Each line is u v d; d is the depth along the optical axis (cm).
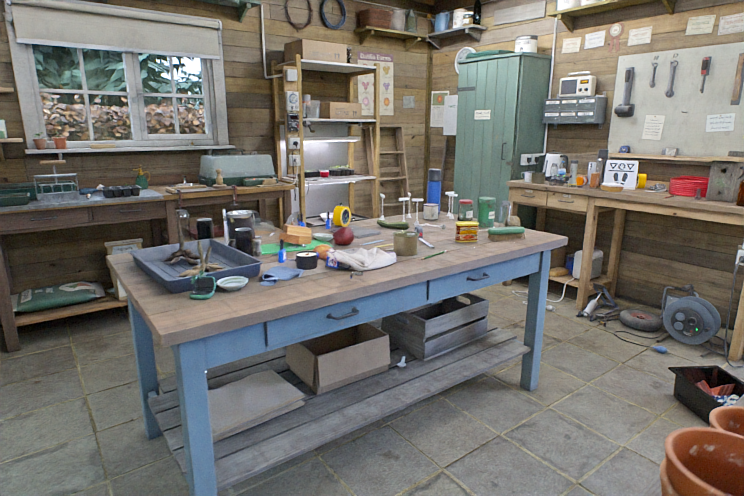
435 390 194.1
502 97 380.0
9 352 276.0
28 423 210.8
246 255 168.3
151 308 132.2
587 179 347.7
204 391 131.1
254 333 138.2
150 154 353.2
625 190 320.8
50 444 196.9
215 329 124.2
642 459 189.0
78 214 282.9
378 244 204.8
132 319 185.9
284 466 184.5
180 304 135.2
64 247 330.7
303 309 139.5
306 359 192.0
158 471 181.7
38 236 320.4
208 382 191.8
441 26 452.7
